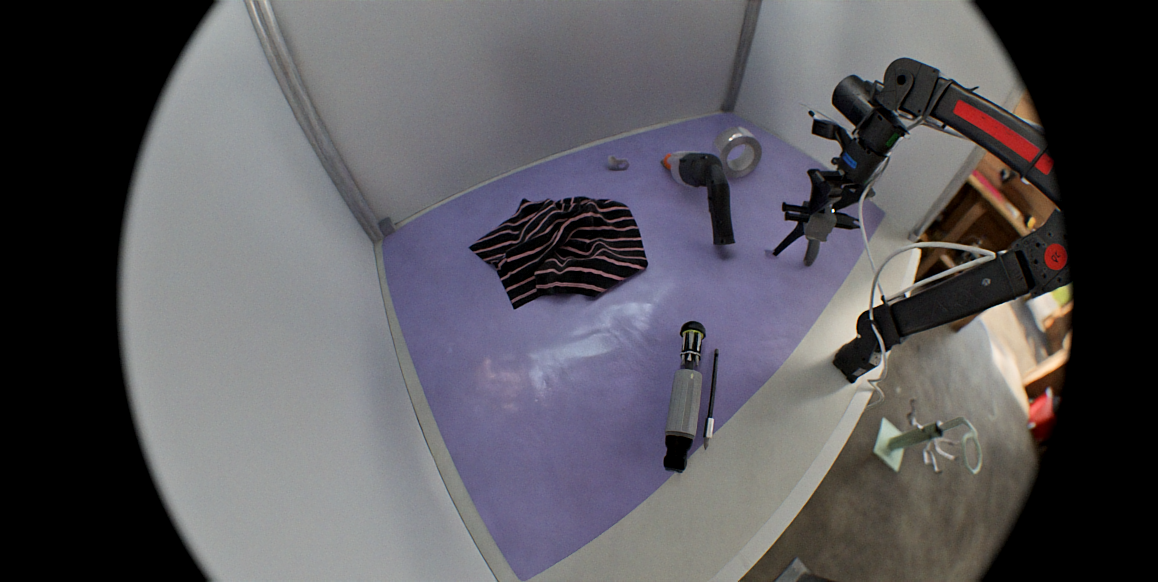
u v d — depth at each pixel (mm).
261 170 185
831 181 331
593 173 677
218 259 109
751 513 291
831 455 323
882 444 936
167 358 54
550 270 471
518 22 436
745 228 578
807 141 804
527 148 674
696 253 533
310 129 328
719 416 366
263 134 194
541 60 525
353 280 366
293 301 195
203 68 84
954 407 966
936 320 222
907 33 351
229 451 73
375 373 306
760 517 286
